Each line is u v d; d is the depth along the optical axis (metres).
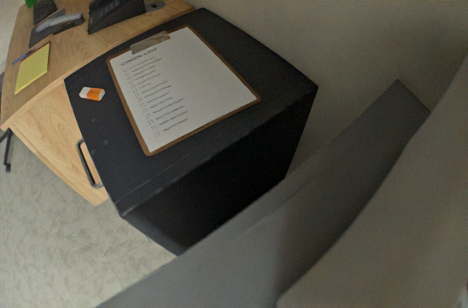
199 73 0.511
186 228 0.604
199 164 0.417
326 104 0.513
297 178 0.247
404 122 0.279
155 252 1.060
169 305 0.190
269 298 0.192
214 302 0.192
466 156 0.065
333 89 0.470
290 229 0.222
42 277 0.951
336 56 0.413
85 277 0.981
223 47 0.559
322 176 0.247
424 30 0.227
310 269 0.188
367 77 0.379
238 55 0.543
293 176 0.248
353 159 0.255
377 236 0.102
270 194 0.240
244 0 0.519
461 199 0.056
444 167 0.073
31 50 0.675
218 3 0.606
